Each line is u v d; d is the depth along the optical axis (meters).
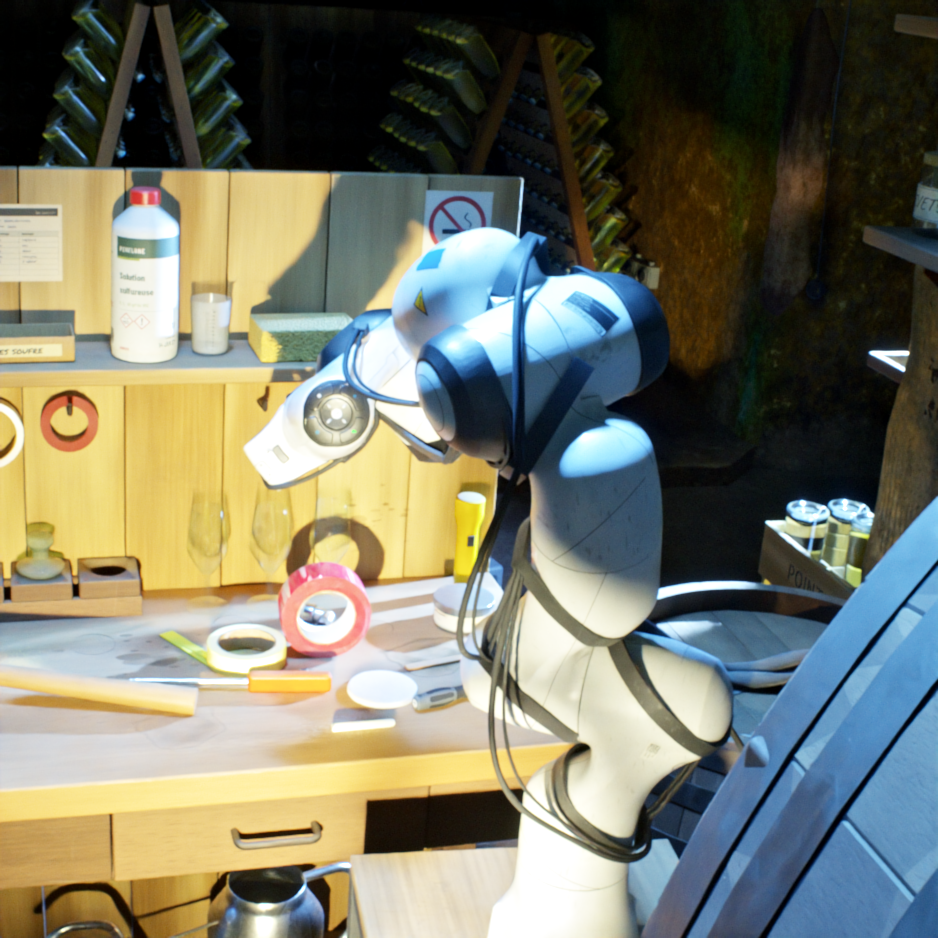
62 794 1.689
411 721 1.889
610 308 1.194
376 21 6.419
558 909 1.392
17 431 2.011
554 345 1.167
